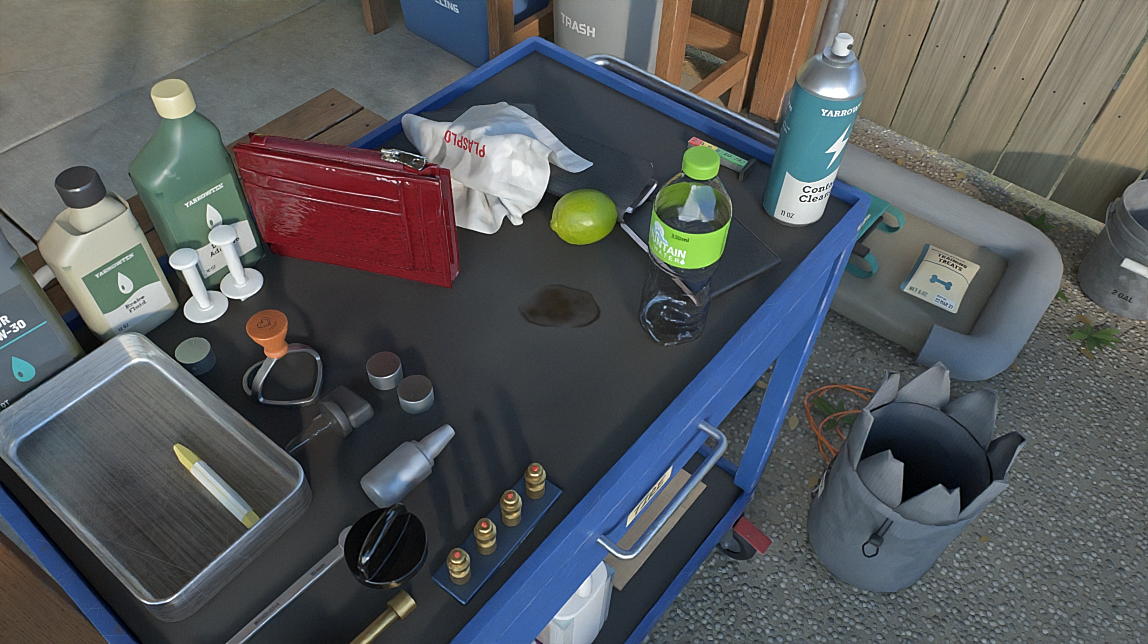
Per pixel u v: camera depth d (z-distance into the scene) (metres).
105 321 0.729
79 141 2.216
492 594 0.619
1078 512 1.581
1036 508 1.584
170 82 0.692
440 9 2.431
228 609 0.606
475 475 0.684
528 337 0.782
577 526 0.646
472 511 0.663
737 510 1.346
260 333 0.674
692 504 1.364
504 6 2.177
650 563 1.295
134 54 2.491
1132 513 1.583
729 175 0.945
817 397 1.722
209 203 0.746
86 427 0.700
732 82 2.247
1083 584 1.487
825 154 0.814
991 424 1.284
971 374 1.706
